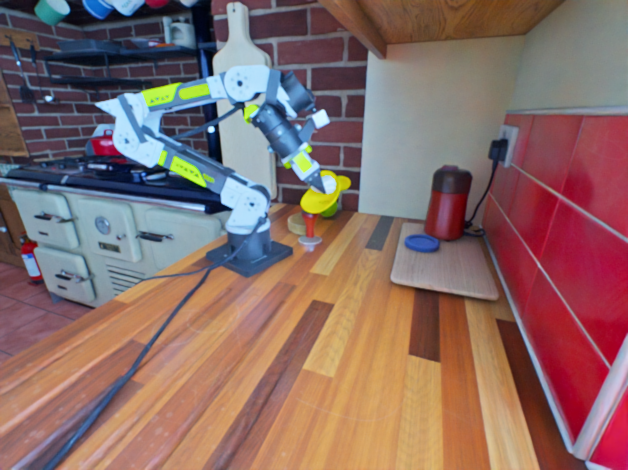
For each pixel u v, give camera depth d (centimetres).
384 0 48.6
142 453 28.9
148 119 61.4
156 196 132.7
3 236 231.5
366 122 89.0
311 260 66.8
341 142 93.8
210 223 123.3
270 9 88.4
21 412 32.8
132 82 181.0
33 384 36.2
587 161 34.0
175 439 30.5
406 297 53.6
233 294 54.2
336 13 43.7
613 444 26.5
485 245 74.7
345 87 88.0
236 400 34.3
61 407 33.4
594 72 36.6
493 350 41.7
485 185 83.4
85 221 154.3
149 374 37.6
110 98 210.3
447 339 43.7
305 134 58.7
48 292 215.1
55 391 35.6
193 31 163.9
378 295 54.1
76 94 200.3
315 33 85.9
